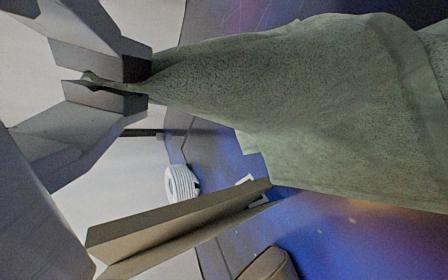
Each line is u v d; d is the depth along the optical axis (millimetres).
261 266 140
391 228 94
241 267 234
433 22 77
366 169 98
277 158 157
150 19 380
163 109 643
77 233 370
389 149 87
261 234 193
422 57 64
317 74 58
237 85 53
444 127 70
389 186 89
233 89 55
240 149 221
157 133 704
